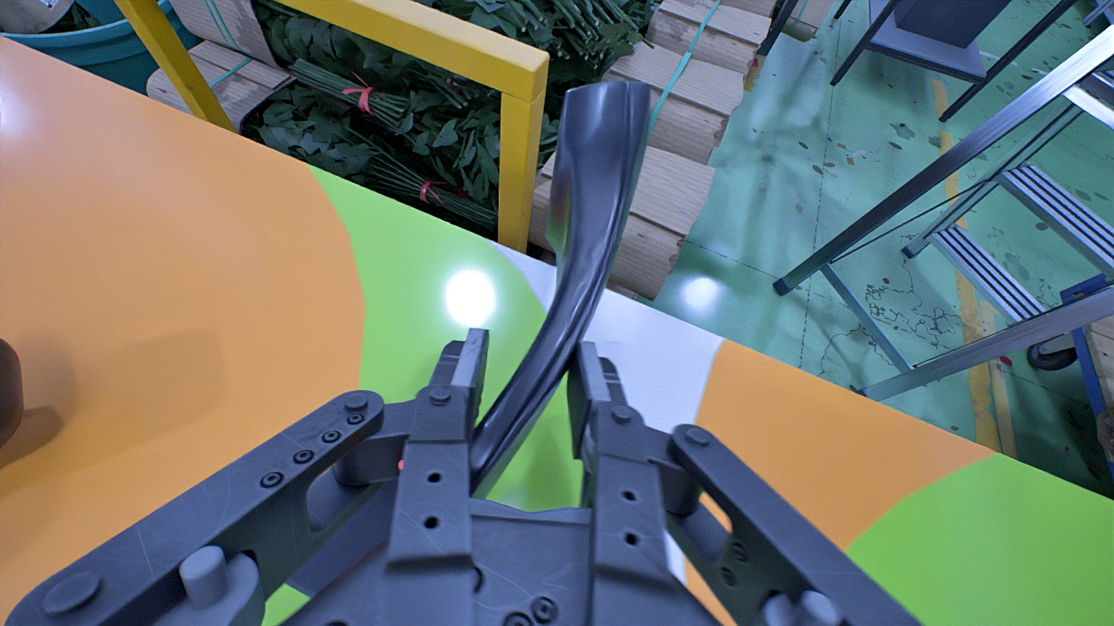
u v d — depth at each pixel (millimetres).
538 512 77
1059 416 1243
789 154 1743
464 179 544
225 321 227
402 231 271
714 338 258
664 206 465
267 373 215
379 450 95
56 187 258
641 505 74
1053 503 229
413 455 77
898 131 1928
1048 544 217
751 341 1252
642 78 580
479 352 125
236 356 218
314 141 657
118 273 234
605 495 75
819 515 211
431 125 547
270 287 240
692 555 96
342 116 860
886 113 1995
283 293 239
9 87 296
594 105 149
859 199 1647
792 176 1671
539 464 208
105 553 59
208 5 630
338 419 90
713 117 569
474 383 110
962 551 210
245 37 649
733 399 238
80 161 270
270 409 207
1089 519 227
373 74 628
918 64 1878
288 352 222
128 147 280
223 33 665
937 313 1393
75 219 248
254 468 75
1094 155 2021
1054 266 1580
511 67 324
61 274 230
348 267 253
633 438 98
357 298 243
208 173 277
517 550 69
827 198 1627
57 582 55
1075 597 206
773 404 240
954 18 1860
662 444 105
